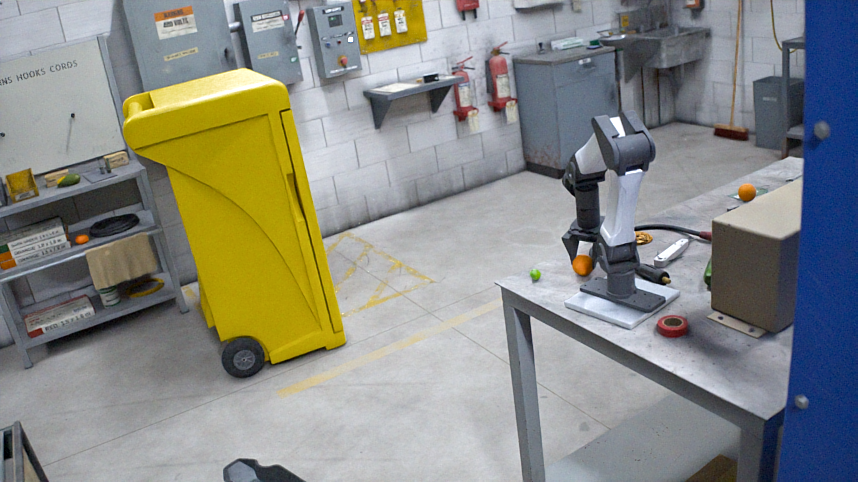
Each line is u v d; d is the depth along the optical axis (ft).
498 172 17.791
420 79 15.251
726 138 18.366
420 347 10.693
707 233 5.890
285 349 10.671
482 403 9.110
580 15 17.885
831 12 2.530
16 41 11.610
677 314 4.903
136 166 12.420
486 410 8.954
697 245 5.899
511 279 5.849
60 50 11.920
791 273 4.339
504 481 7.661
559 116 16.396
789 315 4.460
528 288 5.649
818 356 3.082
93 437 9.536
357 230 15.914
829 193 2.797
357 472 8.171
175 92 10.301
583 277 5.680
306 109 14.803
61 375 11.408
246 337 10.457
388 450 8.482
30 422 10.096
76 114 12.350
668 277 5.319
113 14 12.363
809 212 2.913
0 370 11.867
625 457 6.677
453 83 15.096
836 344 2.975
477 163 17.395
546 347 10.146
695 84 19.557
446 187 17.106
